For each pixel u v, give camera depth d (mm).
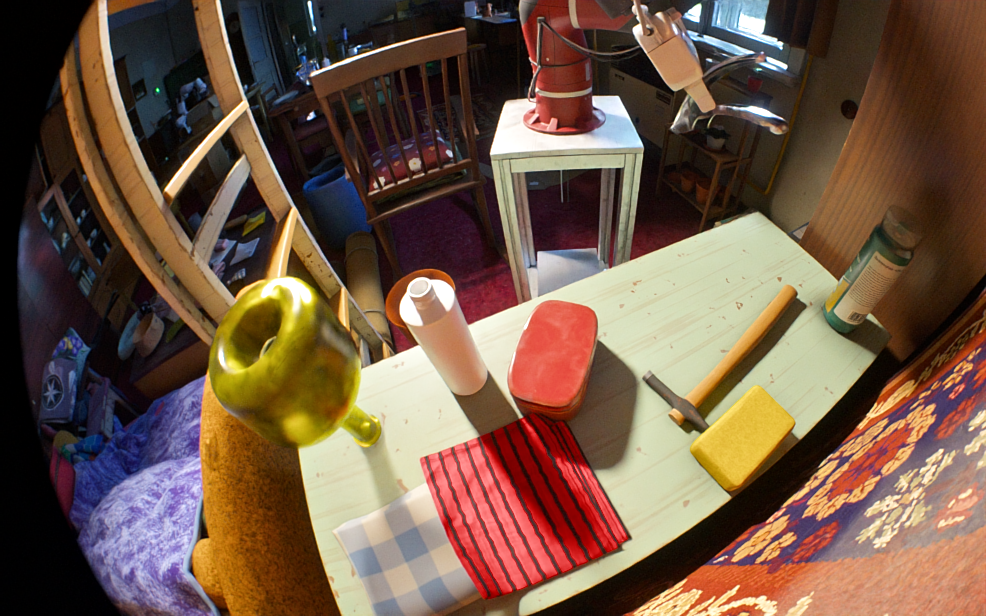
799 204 1552
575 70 702
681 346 438
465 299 1482
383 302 1349
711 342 443
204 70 2061
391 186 1146
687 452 349
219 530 196
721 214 1778
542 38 598
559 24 570
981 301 256
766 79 1404
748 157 1580
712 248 561
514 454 336
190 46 1812
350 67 698
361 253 1441
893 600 58
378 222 1237
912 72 301
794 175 1512
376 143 2536
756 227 606
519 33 2694
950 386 186
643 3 300
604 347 434
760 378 409
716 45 1458
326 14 3173
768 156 1605
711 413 379
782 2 980
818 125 1281
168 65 1582
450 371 333
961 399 145
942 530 68
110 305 723
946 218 342
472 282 1547
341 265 1467
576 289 493
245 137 420
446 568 245
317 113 2337
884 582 72
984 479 67
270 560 218
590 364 372
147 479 237
